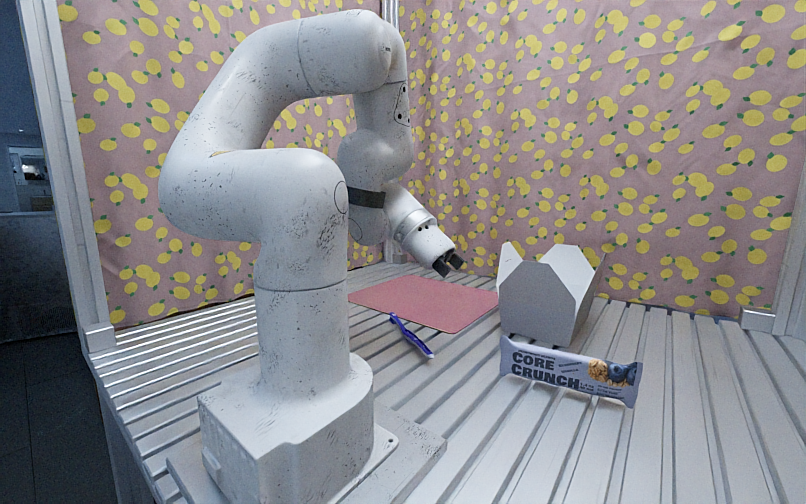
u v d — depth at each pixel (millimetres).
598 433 355
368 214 468
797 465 313
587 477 301
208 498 268
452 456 325
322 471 248
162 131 652
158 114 645
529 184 869
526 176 870
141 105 623
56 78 496
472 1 900
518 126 867
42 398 1610
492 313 714
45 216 2159
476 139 948
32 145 7674
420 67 1050
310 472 239
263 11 775
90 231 545
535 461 319
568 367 413
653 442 342
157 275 666
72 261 533
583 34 760
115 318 628
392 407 401
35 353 2054
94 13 552
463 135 976
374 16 334
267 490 224
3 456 1263
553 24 794
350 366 316
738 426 365
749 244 638
